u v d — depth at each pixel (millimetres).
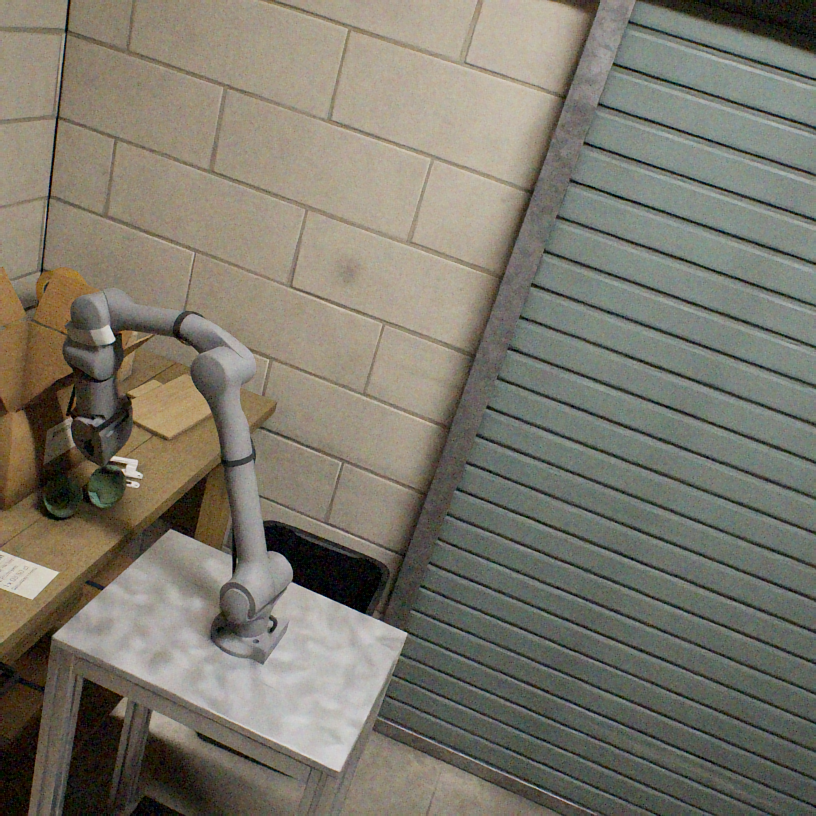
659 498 1928
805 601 1923
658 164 1680
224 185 2007
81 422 1405
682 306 1765
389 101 1835
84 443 1448
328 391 2128
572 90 1658
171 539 1540
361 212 1940
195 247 2086
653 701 2125
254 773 2174
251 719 1239
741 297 1726
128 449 1772
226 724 1233
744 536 1906
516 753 2310
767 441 1817
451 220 1891
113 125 2029
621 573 2022
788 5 1527
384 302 2003
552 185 1731
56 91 2028
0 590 1340
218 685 1277
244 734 1230
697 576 1972
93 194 2109
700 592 1985
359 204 1935
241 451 1257
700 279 1735
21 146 1980
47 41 1930
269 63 1876
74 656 1278
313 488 2244
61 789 1436
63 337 1703
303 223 1990
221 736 1248
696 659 2050
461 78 1778
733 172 1648
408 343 2024
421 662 2288
